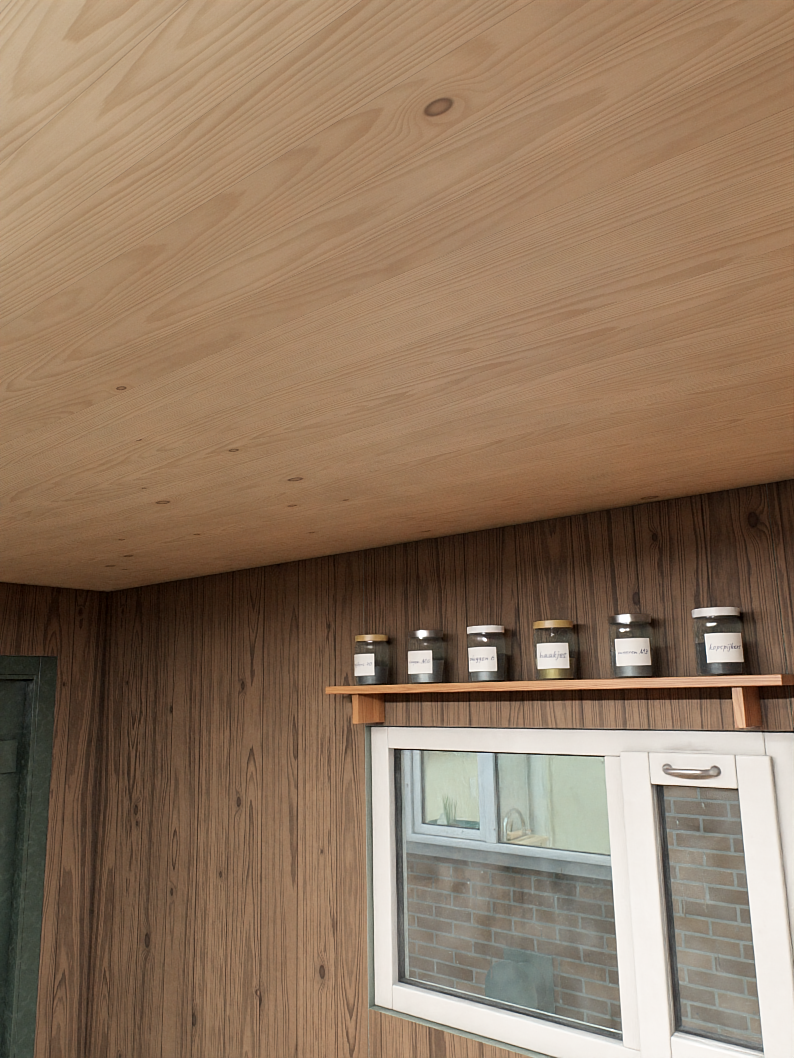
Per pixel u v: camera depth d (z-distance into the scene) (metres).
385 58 0.475
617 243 0.678
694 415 1.115
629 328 0.840
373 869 1.974
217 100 0.506
